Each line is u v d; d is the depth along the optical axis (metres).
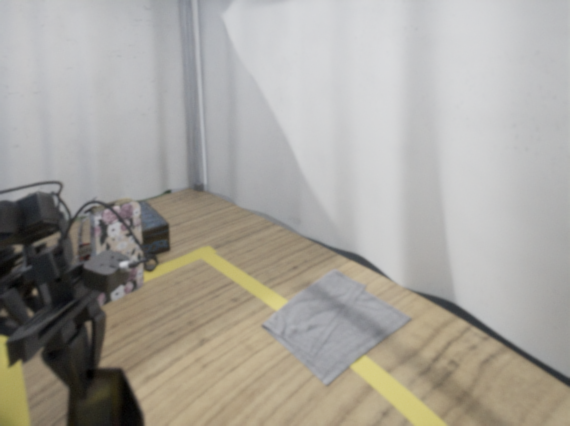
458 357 0.709
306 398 0.621
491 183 0.731
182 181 1.480
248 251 1.011
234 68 1.273
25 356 0.486
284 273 0.912
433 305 0.812
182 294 0.853
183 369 0.670
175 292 0.861
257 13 1.186
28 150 1.181
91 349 0.557
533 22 0.672
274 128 1.164
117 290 0.851
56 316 0.551
